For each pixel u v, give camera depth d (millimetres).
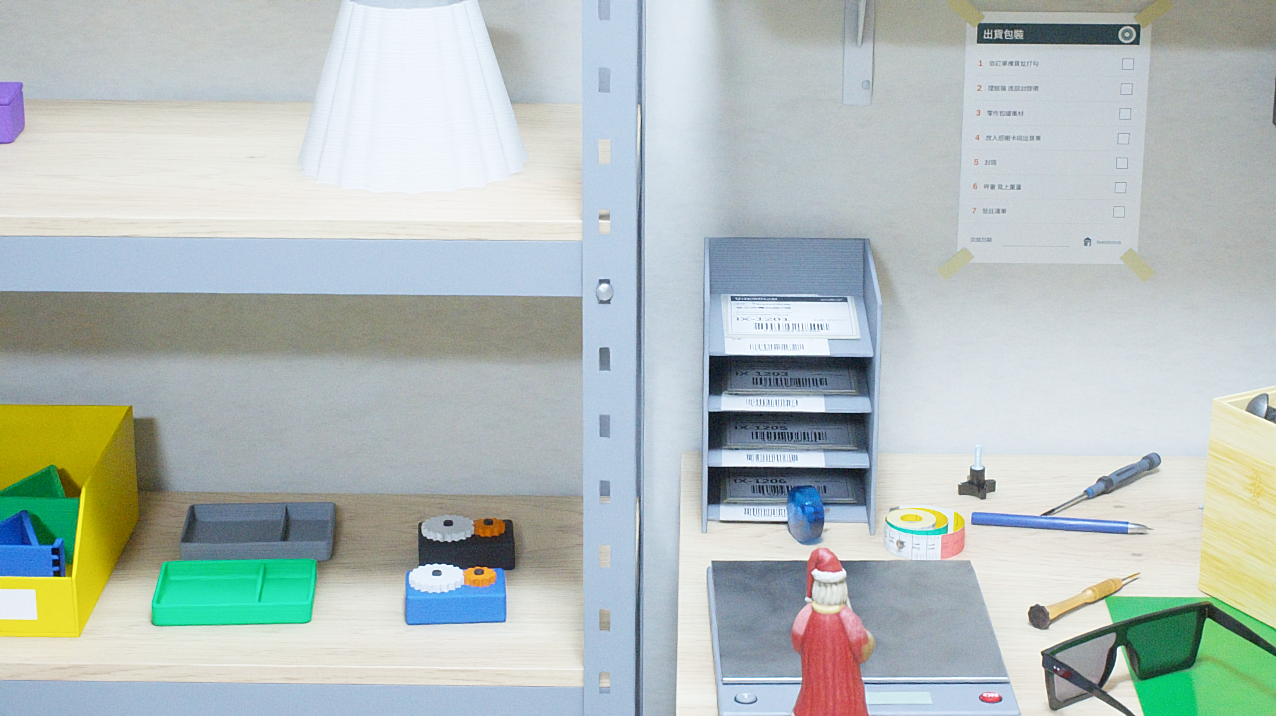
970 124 2269
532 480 2378
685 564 2125
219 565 2184
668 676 2434
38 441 2289
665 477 2374
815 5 2242
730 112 2271
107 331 2342
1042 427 2353
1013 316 2322
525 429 2363
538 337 2336
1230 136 2269
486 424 2362
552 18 2249
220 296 2330
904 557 2138
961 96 2263
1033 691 1917
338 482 2382
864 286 2279
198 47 2263
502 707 2053
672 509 2384
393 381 2351
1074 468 2319
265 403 2360
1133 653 1914
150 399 2361
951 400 2347
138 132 2161
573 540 2272
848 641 1771
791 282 2294
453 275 1947
